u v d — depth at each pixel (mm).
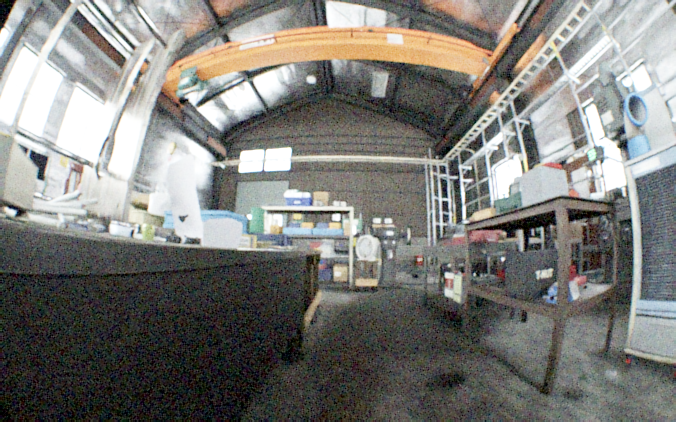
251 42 4689
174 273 234
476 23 4544
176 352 210
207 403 250
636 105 307
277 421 605
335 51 5106
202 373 260
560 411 377
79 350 61
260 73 7929
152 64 413
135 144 374
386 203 10260
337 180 10449
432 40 4960
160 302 198
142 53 427
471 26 4735
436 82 7752
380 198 10291
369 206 10246
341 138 10744
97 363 78
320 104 11021
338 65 8799
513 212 965
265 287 628
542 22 2413
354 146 10682
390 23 5905
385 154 10588
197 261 279
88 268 88
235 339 402
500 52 4200
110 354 99
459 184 8878
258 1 4915
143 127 390
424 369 1028
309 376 979
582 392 386
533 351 908
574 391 424
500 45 4103
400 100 9776
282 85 9324
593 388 358
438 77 7452
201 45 5104
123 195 355
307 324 1438
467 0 3978
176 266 227
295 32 5030
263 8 5166
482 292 1236
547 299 709
